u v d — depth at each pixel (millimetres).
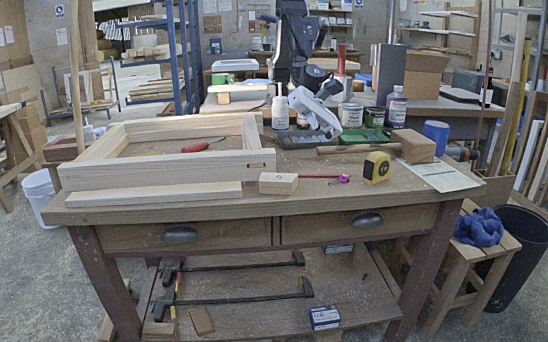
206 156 689
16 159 2607
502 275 945
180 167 691
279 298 1056
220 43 4553
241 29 4661
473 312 1053
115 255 741
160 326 914
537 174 1761
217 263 1257
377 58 1064
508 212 1157
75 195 632
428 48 3186
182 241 701
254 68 2770
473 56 2770
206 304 1052
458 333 1064
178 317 992
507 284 1022
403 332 1012
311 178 731
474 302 1054
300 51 895
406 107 1145
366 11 4656
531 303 1116
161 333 888
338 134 875
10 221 1874
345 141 909
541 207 1740
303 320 980
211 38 4681
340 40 4868
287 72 1094
